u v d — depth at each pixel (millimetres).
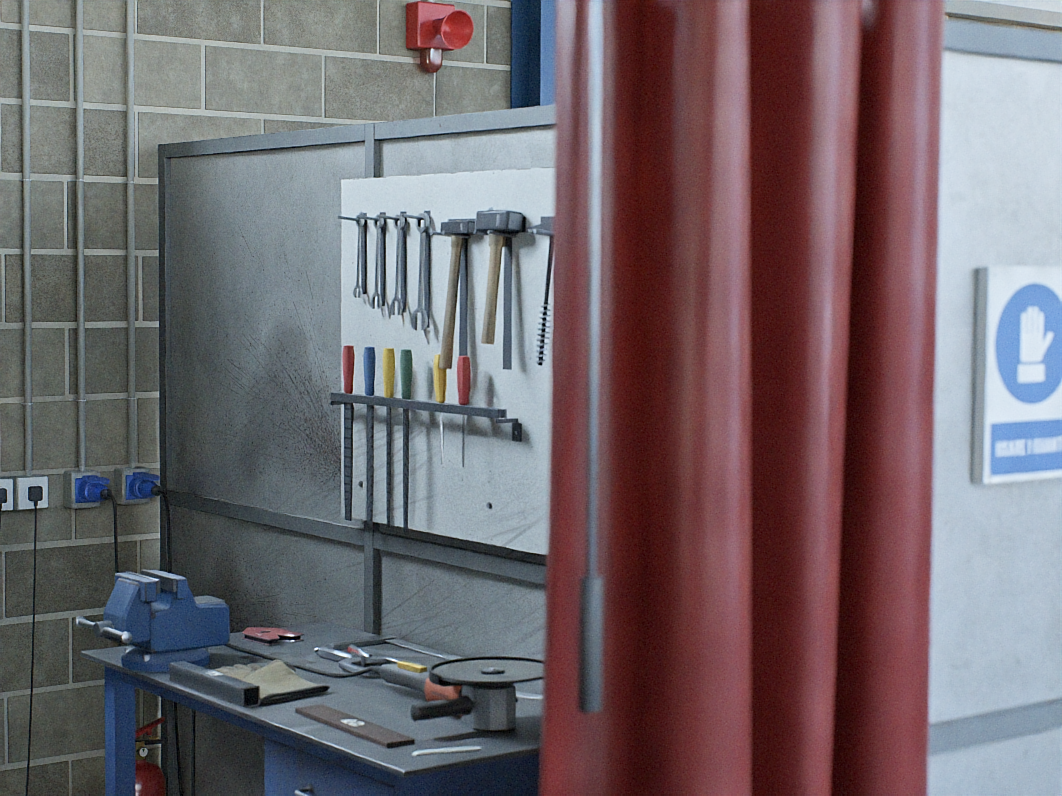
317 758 3672
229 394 5202
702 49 2174
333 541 4811
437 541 4456
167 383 5455
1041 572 2838
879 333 2430
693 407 2188
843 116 2313
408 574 4554
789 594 2338
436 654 4365
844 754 2521
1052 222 2810
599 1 2138
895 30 2386
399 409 4473
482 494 4228
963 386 2710
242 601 5183
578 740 2288
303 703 3883
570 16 2194
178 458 5444
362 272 4576
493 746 3545
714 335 2181
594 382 2163
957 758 2746
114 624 4178
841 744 2527
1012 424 2743
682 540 2195
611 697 2292
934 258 2441
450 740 3587
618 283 2286
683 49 2185
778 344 2334
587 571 2179
